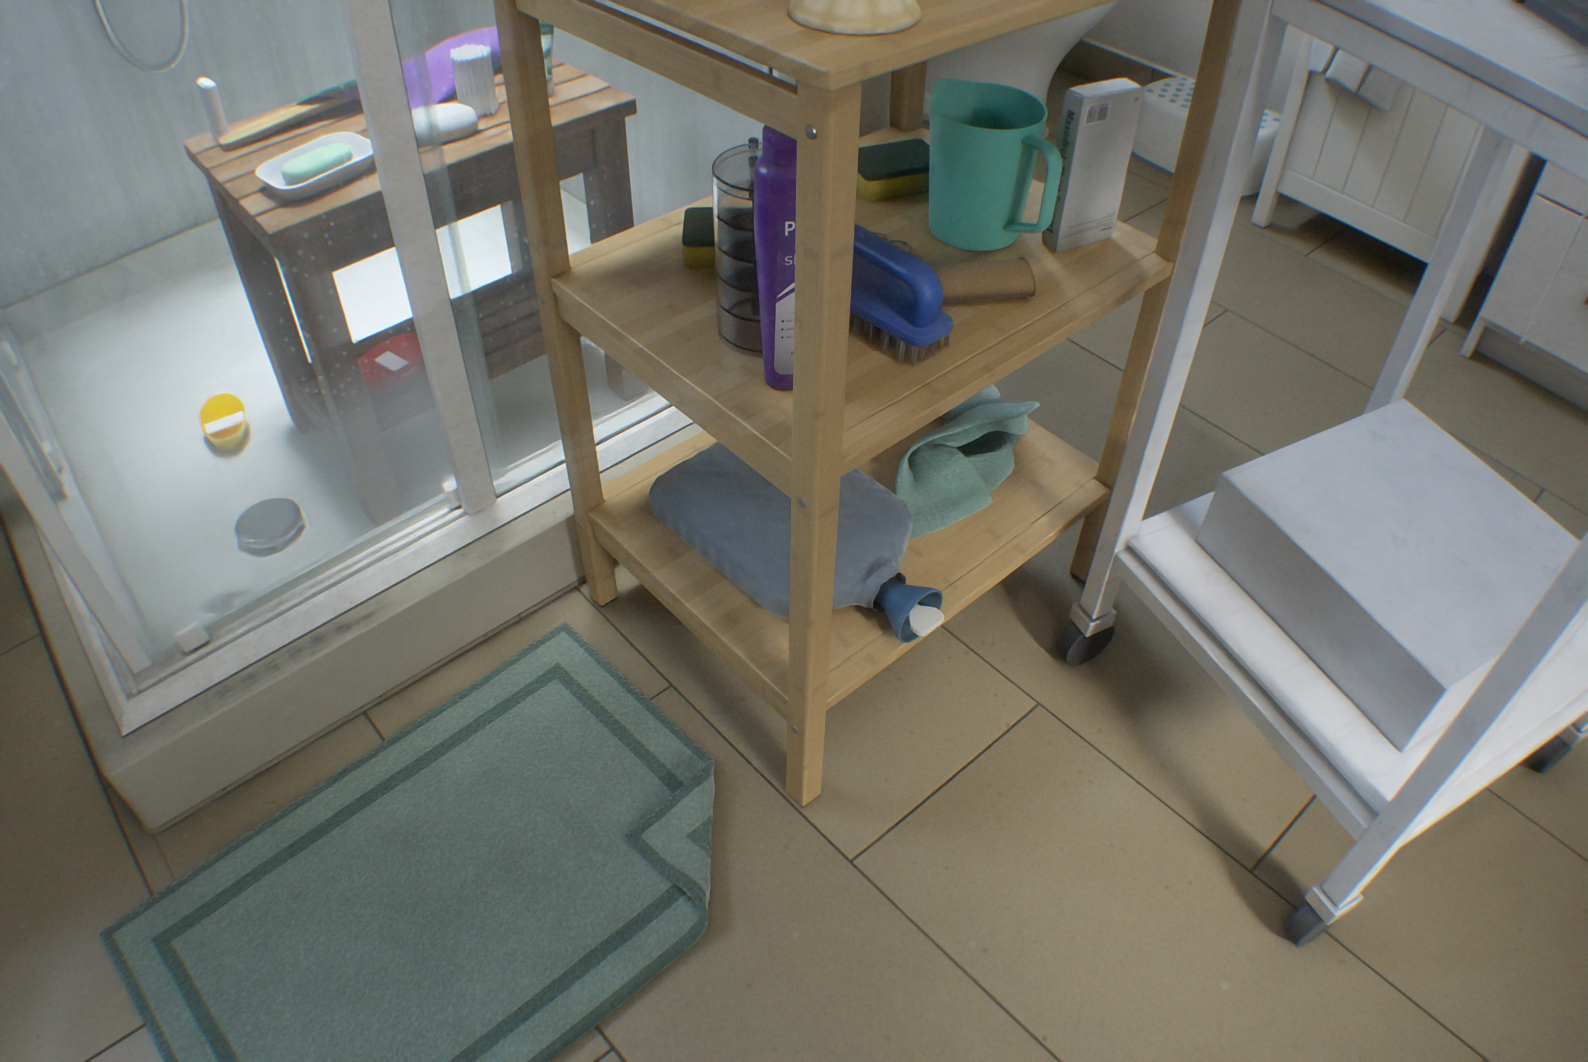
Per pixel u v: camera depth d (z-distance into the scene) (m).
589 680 1.257
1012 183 0.986
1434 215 1.759
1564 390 1.664
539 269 1.010
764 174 0.745
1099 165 0.992
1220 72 0.899
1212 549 1.102
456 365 1.128
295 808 1.124
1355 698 0.967
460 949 1.019
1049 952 1.026
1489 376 1.711
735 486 1.180
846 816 1.139
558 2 0.775
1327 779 0.932
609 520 1.216
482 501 1.262
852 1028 0.974
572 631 1.308
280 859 1.082
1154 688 1.256
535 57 0.866
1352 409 1.638
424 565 1.230
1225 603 1.063
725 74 0.667
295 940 1.017
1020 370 1.696
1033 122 1.005
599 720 1.218
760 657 1.079
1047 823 1.130
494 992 0.989
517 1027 0.964
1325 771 0.938
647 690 1.256
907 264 0.870
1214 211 0.851
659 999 0.994
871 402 0.875
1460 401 1.659
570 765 1.175
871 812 1.143
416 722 1.209
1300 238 2.021
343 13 0.851
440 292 1.064
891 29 0.616
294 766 1.172
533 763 1.176
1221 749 1.193
